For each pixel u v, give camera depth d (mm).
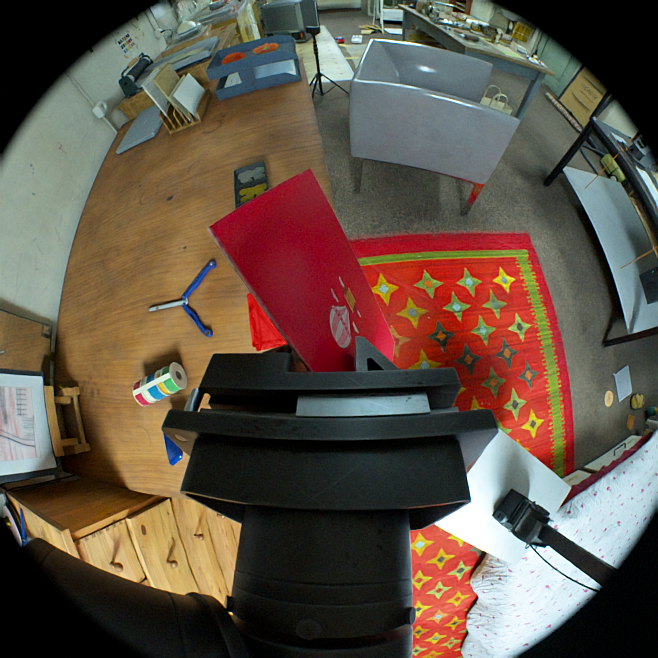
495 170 1387
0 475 221
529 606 523
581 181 1083
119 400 527
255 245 91
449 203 1355
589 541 565
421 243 1315
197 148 667
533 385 1118
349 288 157
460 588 923
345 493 59
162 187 646
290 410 89
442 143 886
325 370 119
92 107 586
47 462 373
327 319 128
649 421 824
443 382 77
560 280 1208
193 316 547
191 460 68
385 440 66
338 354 132
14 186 347
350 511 59
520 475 549
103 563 283
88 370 553
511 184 1357
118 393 531
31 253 482
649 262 924
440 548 1003
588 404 1052
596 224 1017
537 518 374
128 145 716
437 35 943
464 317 1222
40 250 521
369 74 732
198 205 610
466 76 835
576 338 1135
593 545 551
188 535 603
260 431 70
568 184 1332
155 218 621
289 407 88
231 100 718
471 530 533
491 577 751
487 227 1308
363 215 1378
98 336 568
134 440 505
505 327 1192
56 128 441
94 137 669
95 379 545
